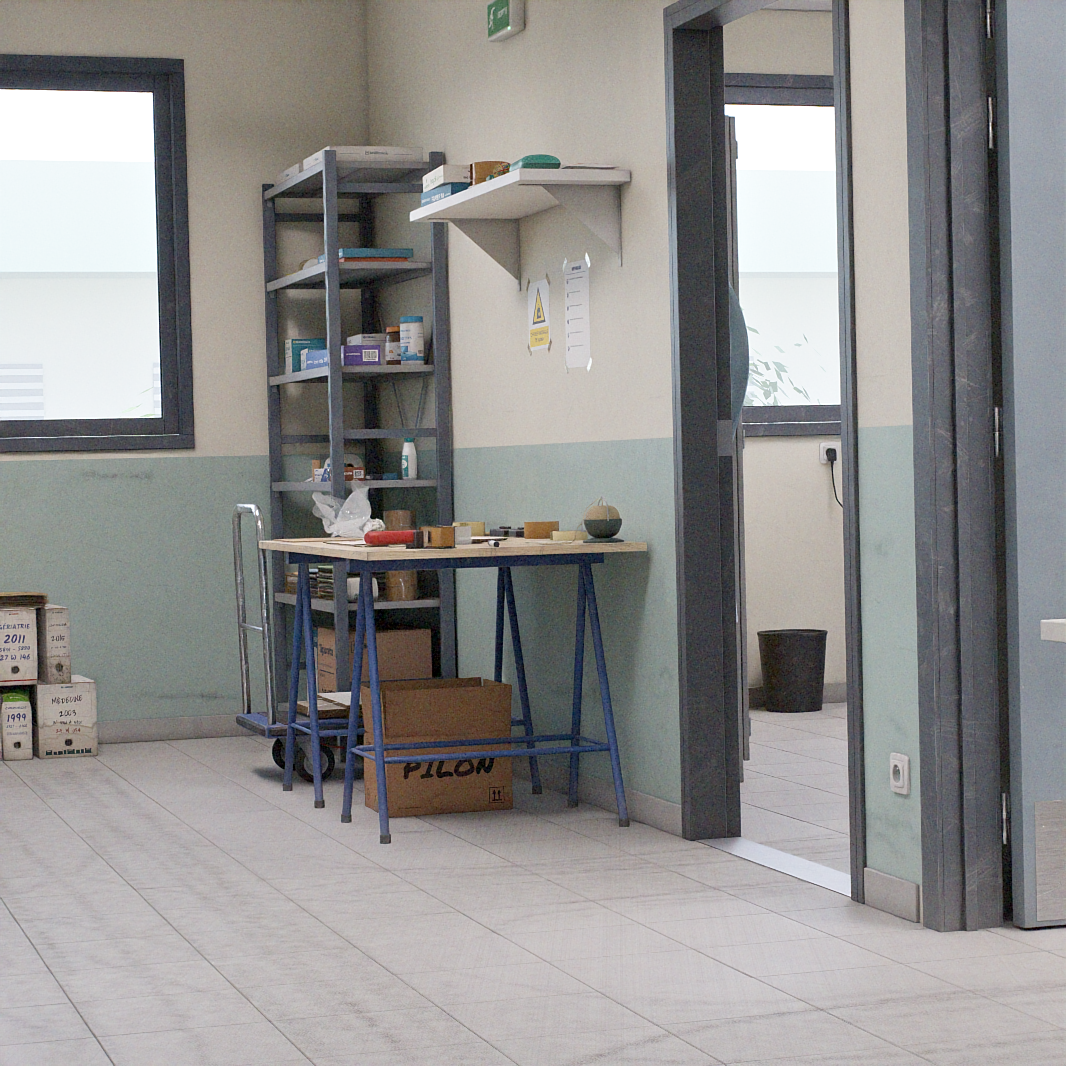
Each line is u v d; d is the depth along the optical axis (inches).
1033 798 199.67
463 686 287.92
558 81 285.13
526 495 301.02
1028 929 200.80
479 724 277.20
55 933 209.52
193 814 280.99
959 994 177.26
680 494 251.51
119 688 358.22
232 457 362.59
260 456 363.83
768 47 386.69
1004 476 200.52
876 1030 166.67
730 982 183.20
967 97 199.96
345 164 326.80
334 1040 167.60
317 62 365.46
